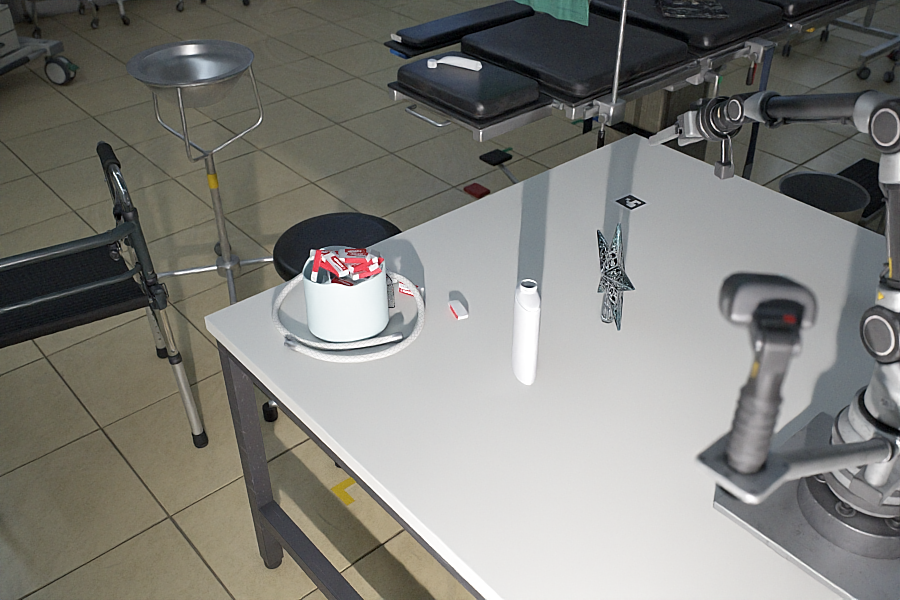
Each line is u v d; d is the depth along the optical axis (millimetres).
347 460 1361
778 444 1368
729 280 720
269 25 5278
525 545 1206
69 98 4343
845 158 3815
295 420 1502
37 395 2533
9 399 2519
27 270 2201
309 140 3952
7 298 2112
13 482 2257
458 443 1368
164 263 3111
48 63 4417
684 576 1165
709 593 1143
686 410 1431
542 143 3931
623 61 2402
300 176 3663
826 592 1145
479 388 1474
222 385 2571
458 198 3509
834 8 3013
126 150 3862
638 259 1806
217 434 2403
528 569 1173
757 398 679
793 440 1354
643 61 2416
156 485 2250
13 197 3507
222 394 2539
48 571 2032
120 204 2138
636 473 1317
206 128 4056
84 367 2637
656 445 1365
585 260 1803
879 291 1081
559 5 2287
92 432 2414
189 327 2802
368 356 1525
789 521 1223
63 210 3422
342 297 1506
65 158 3795
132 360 2665
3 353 2692
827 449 876
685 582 1157
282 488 2243
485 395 1460
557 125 4092
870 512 1156
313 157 3810
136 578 2017
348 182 3619
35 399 2519
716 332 1604
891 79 4525
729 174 1380
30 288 2146
